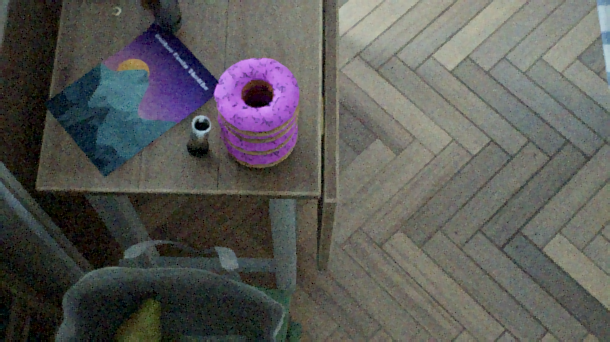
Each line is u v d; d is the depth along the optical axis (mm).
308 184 1117
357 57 2036
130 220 1388
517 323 1789
